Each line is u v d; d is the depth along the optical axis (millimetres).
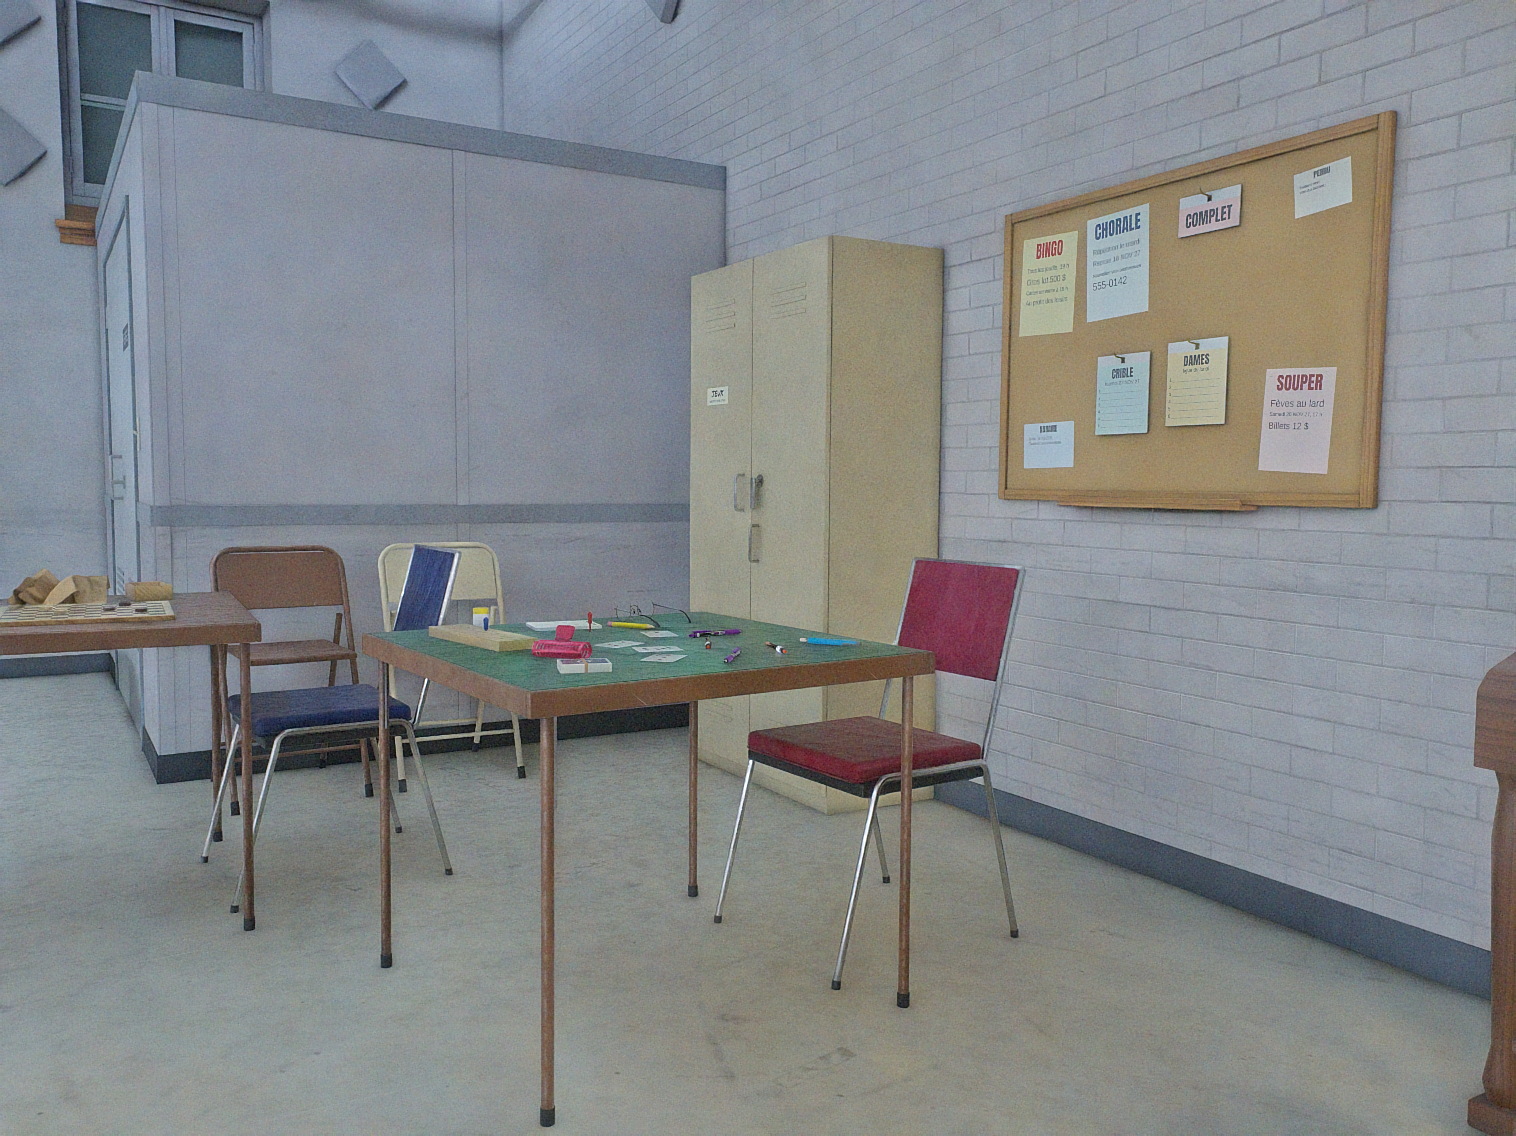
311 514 4370
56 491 6407
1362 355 2707
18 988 2526
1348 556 2760
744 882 3193
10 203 6230
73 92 6572
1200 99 3071
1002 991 2528
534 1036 2309
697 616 2963
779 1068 2190
